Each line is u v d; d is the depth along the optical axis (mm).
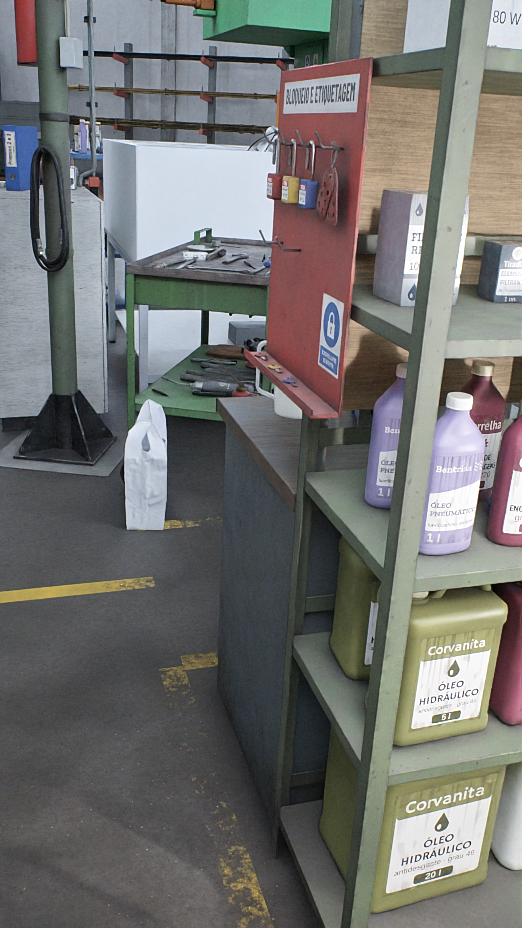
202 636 2678
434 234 1009
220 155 4318
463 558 1264
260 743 2008
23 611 2761
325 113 1296
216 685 2445
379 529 1343
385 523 1366
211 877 1815
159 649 2599
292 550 1614
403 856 1570
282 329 1564
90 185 4868
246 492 1989
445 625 1315
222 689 2370
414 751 1387
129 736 2222
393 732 1294
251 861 1860
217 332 5685
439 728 1400
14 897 1744
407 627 1223
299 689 1793
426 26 1151
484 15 924
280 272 1555
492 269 1335
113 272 6032
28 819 1940
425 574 1211
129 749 2175
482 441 1222
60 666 2492
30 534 3278
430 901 1645
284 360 1564
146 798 2019
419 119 1392
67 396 3994
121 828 1929
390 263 1284
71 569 3037
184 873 1821
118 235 5140
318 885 1667
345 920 1457
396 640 1226
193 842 1902
